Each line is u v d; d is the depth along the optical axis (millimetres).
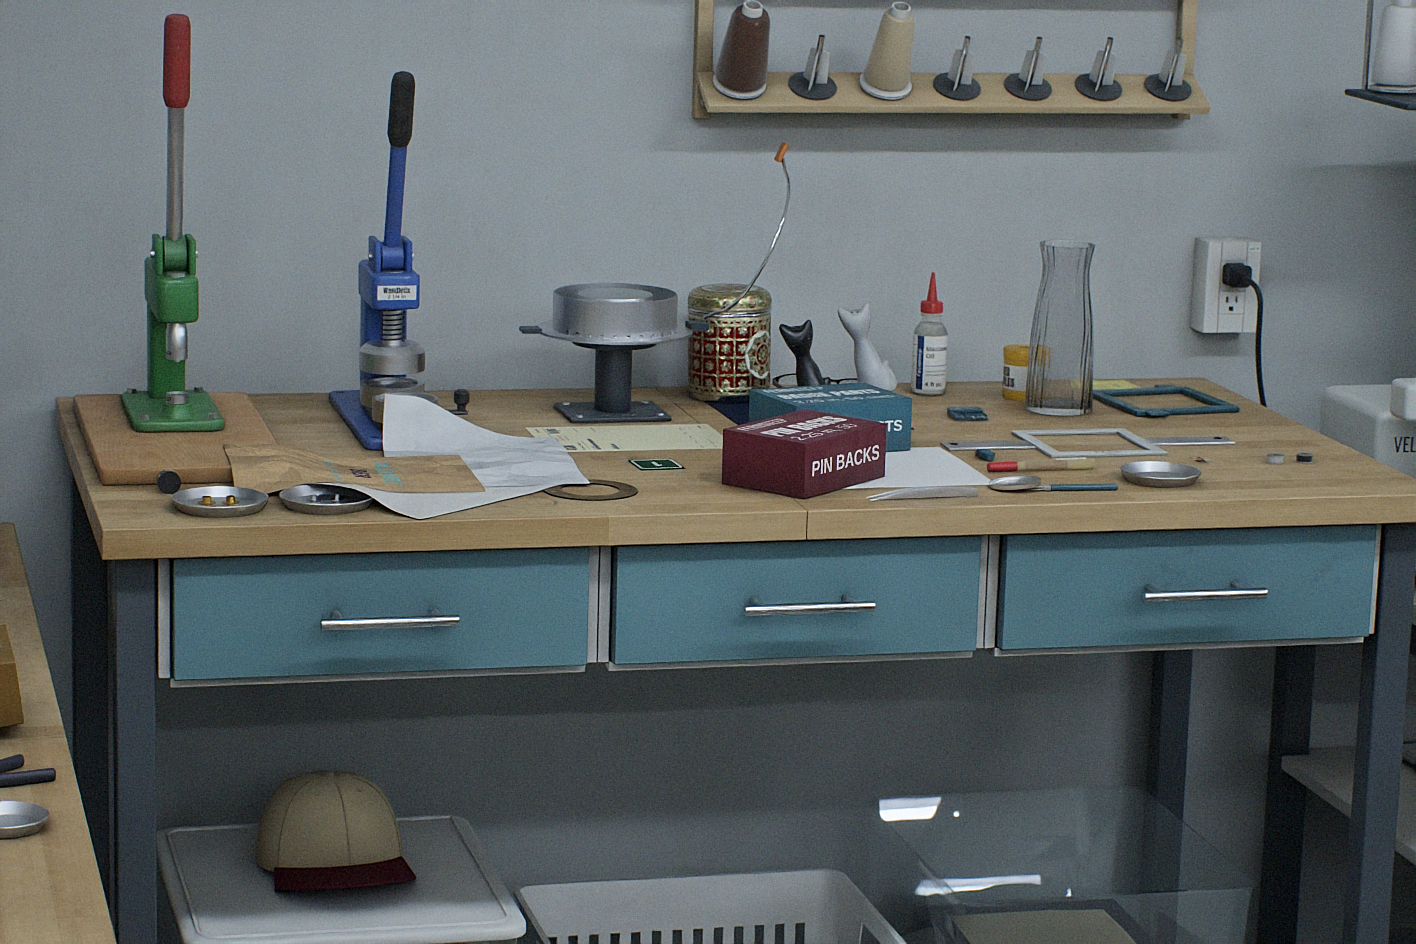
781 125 4271
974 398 4264
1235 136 4420
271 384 4183
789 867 4481
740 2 4226
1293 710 4477
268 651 3525
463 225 4200
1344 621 3816
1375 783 3882
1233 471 3877
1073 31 4338
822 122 4283
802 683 4432
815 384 4091
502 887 3937
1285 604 3794
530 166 4205
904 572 3676
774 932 4257
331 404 4106
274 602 3516
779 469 3681
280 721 4274
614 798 4402
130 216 4099
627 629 3614
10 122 4043
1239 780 4613
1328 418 4343
